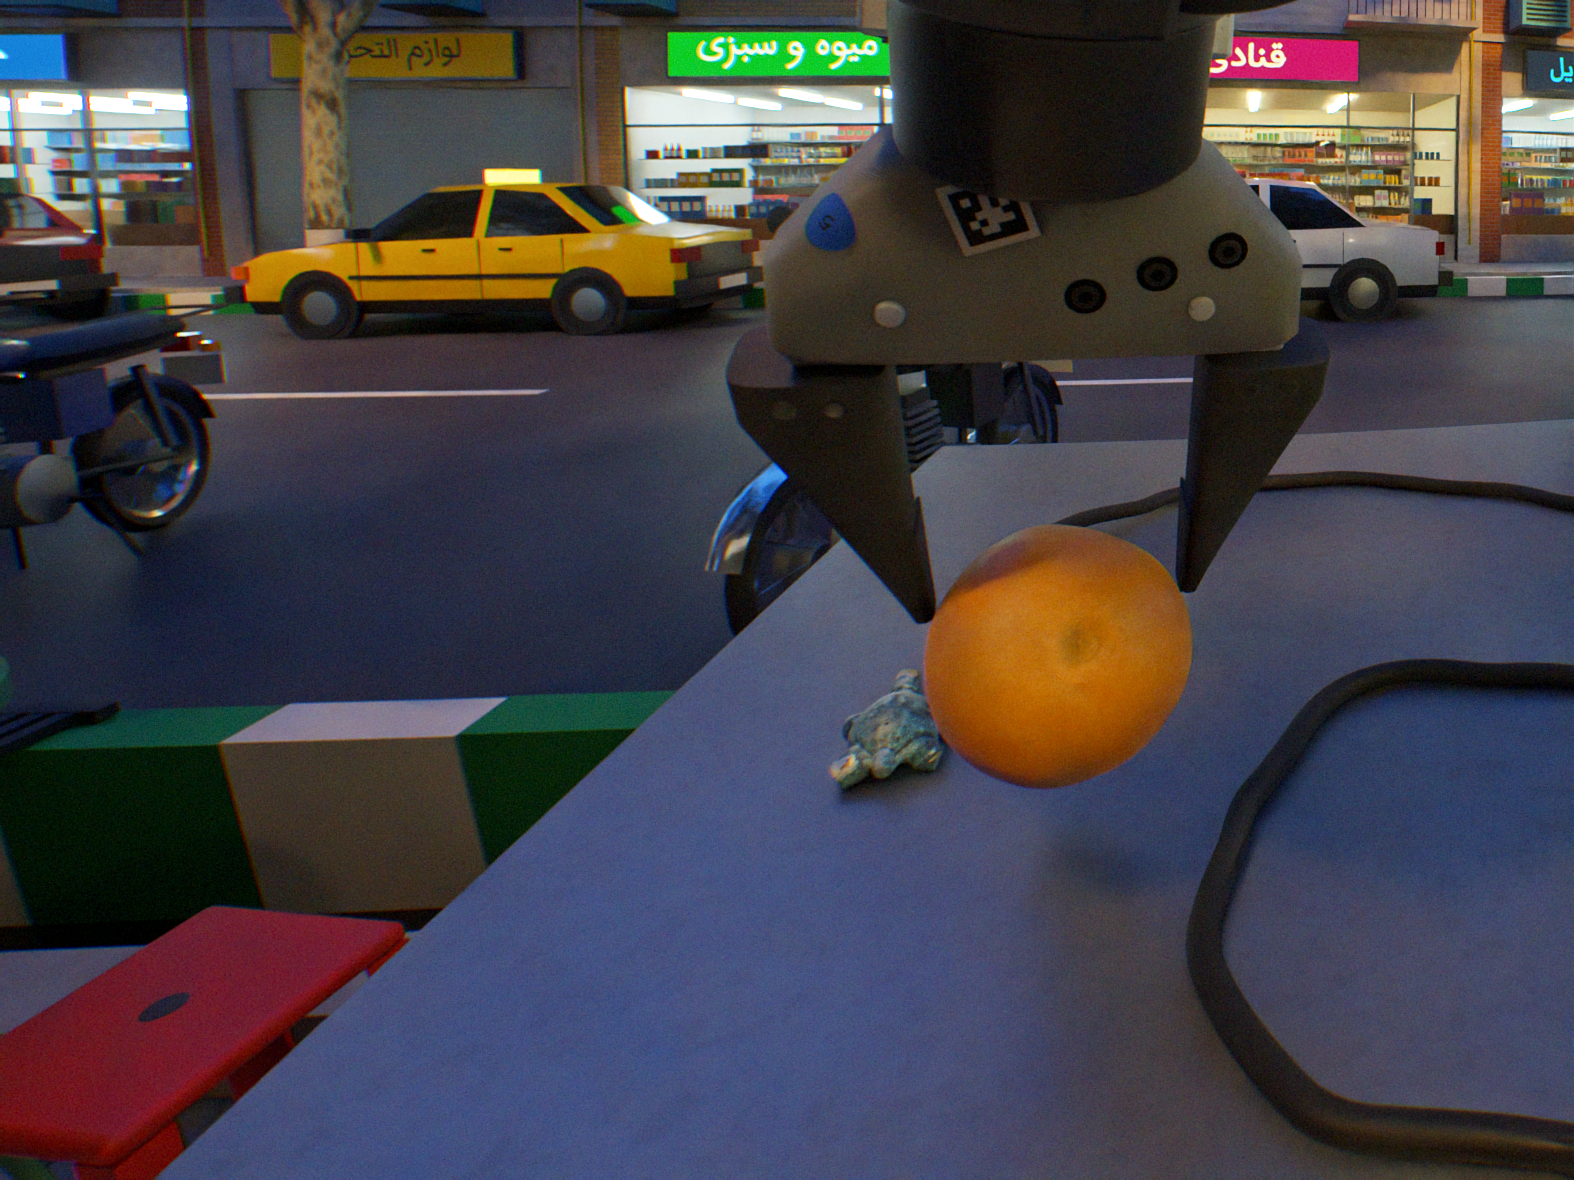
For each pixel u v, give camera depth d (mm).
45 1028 562
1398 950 217
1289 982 205
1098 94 135
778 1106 157
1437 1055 185
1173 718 323
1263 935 220
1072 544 211
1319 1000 200
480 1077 151
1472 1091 176
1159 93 143
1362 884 242
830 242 142
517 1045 159
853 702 312
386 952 733
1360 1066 182
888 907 216
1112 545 218
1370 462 658
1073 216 158
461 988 170
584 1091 152
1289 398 208
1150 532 508
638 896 206
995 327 164
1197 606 418
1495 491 586
